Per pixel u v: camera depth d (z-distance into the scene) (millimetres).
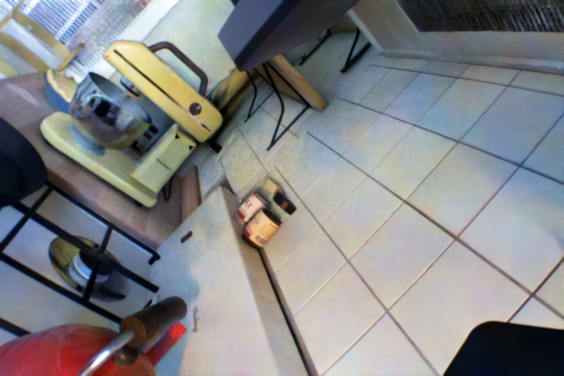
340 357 407
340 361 401
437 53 669
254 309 453
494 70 534
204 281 586
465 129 499
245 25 51
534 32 432
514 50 493
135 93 870
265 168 914
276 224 624
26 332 383
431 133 547
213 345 456
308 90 872
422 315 368
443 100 577
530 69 480
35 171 595
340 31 1230
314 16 54
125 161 991
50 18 1810
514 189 385
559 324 272
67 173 754
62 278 543
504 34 482
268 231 623
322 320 460
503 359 73
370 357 378
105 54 788
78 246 601
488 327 84
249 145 1122
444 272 383
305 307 497
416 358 342
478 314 328
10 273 466
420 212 465
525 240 340
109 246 728
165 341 410
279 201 620
